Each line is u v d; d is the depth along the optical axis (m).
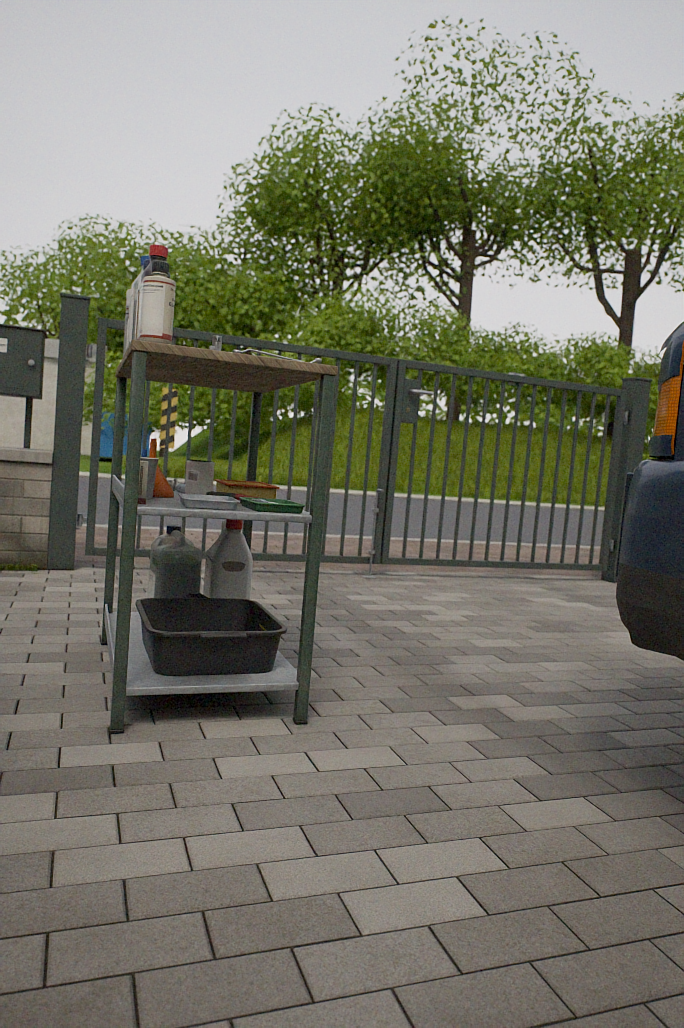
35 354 3.315
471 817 1.348
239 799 1.341
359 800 1.378
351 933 0.991
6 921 0.955
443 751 1.647
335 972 0.913
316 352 3.789
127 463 1.544
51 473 3.396
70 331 3.363
